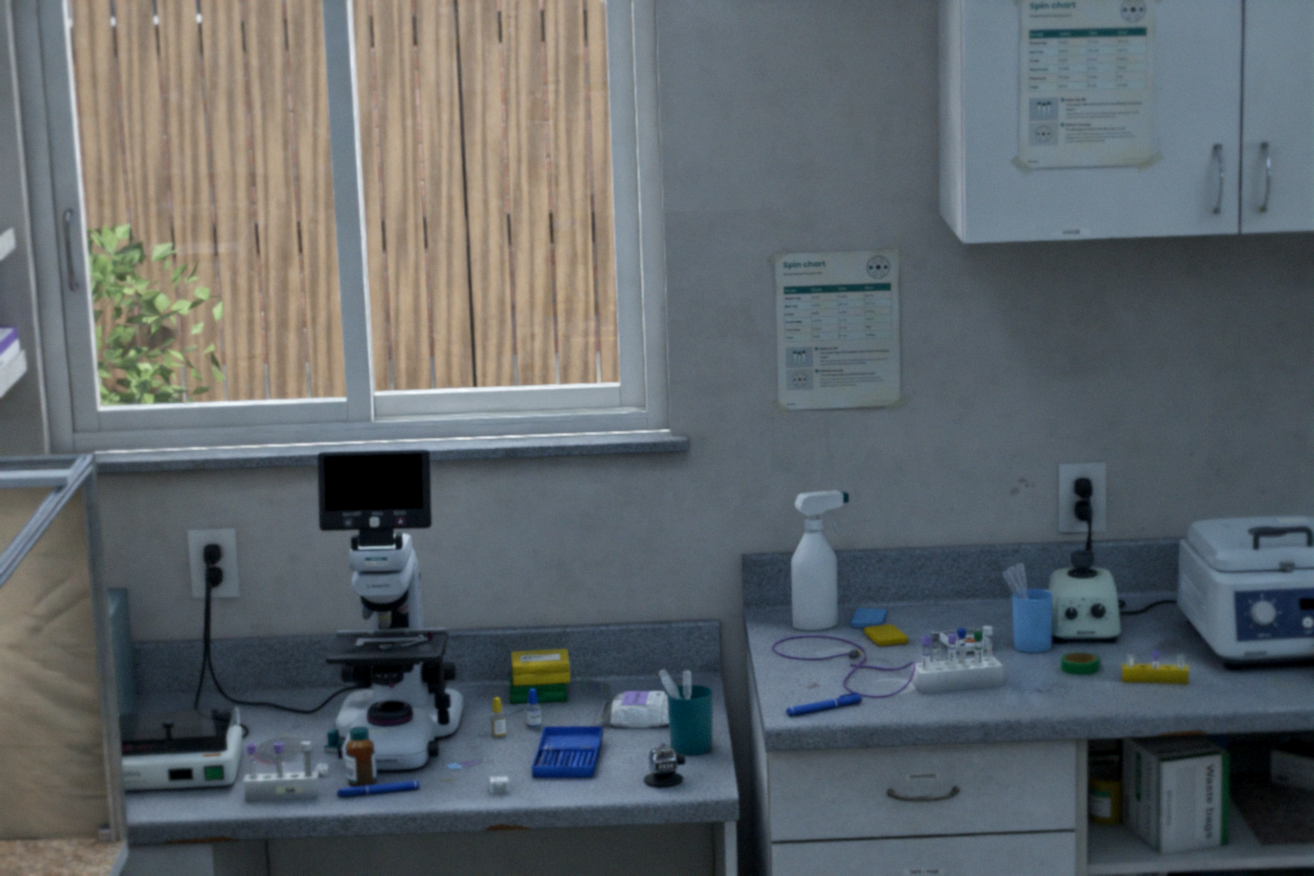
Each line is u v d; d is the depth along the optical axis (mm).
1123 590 4947
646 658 4956
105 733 4184
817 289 4825
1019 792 4407
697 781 4450
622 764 4538
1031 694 4445
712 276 4817
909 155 4775
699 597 4954
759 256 4810
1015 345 4859
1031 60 4415
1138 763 4575
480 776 4506
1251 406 4895
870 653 4677
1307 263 4836
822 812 4407
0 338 4673
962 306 4840
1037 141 4446
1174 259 4829
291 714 4836
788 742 4335
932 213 4800
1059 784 4405
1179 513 4939
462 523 4911
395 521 4503
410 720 4617
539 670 4832
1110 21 4403
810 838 4417
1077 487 4900
